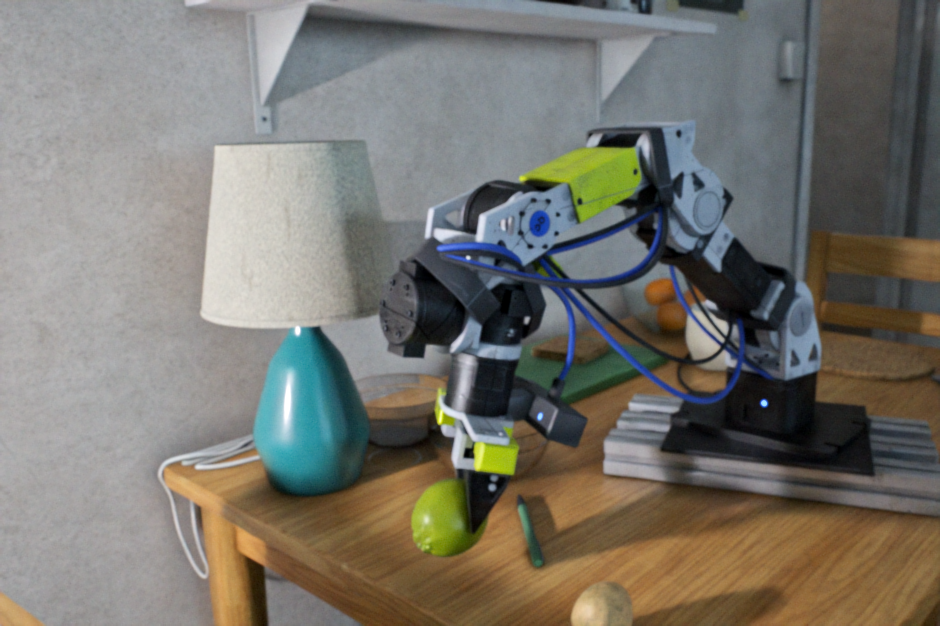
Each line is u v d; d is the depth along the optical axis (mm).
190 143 996
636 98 1641
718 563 752
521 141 1417
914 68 2925
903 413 1110
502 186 684
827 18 4436
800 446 863
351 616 856
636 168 722
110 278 949
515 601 701
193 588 1080
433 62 1252
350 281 830
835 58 4444
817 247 1802
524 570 749
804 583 716
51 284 905
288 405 885
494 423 673
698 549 777
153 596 1041
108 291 950
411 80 1226
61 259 908
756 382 908
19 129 861
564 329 1575
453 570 752
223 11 1003
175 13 962
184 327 1022
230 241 820
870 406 1140
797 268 2264
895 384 1226
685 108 1775
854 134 4446
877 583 713
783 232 2203
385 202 1222
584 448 1022
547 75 1442
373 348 1244
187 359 1031
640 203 770
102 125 920
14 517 910
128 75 933
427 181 1276
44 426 919
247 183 808
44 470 926
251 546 977
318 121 1121
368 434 936
